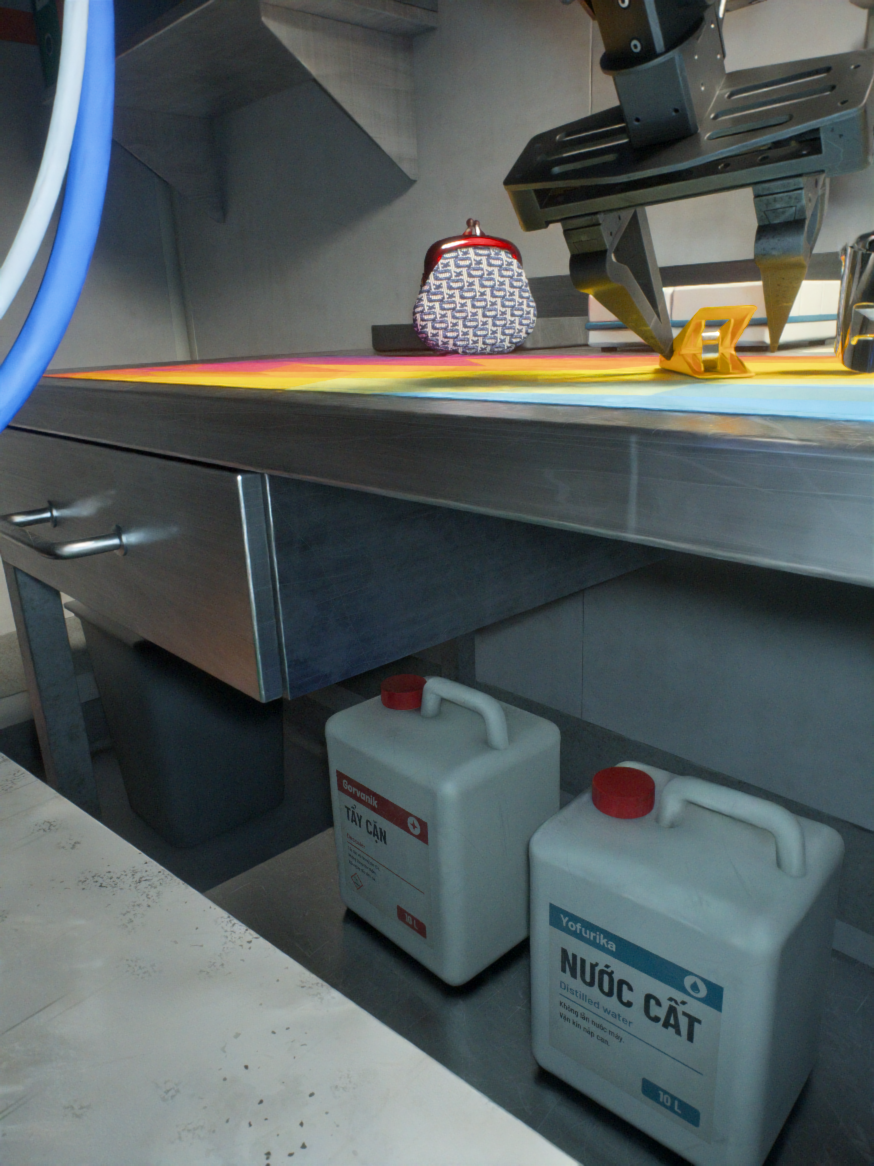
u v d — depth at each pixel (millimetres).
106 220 1775
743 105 331
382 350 988
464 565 551
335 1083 226
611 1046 741
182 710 1496
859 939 1052
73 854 331
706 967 653
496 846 904
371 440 333
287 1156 207
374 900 991
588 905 719
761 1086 662
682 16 309
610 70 321
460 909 889
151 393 472
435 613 542
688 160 323
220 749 1575
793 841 669
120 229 1798
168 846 1596
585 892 717
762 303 620
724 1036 658
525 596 601
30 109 1639
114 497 553
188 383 523
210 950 276
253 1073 230
